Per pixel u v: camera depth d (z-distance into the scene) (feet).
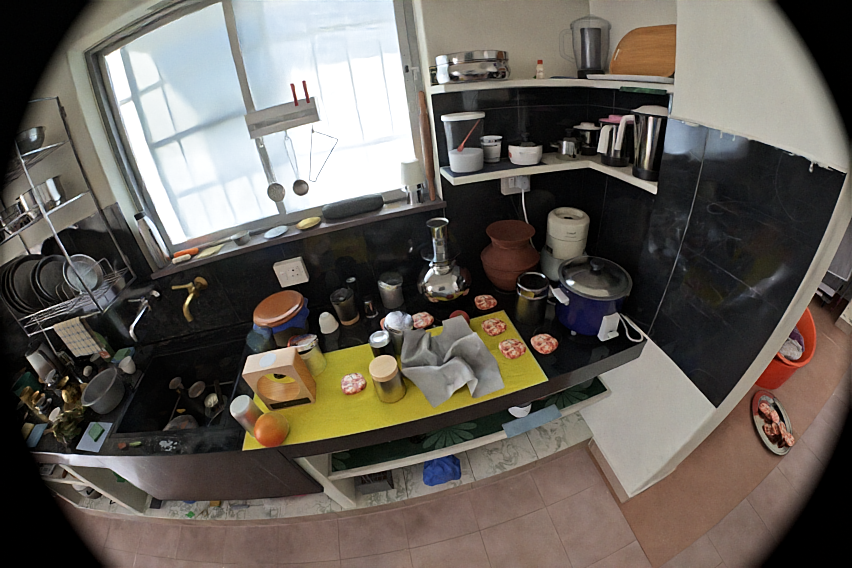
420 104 3.067
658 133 2.064
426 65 2.716
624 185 3.067
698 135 1.655
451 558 3.098
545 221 3.982
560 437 4.038
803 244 1.064
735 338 1.661
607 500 3.359
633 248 3.164
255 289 3.537
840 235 1.051
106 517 3.009
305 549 3.234
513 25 2.590
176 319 3.454
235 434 2.326
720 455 3.300
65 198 2.006
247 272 3.392
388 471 3.778
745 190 1.407
